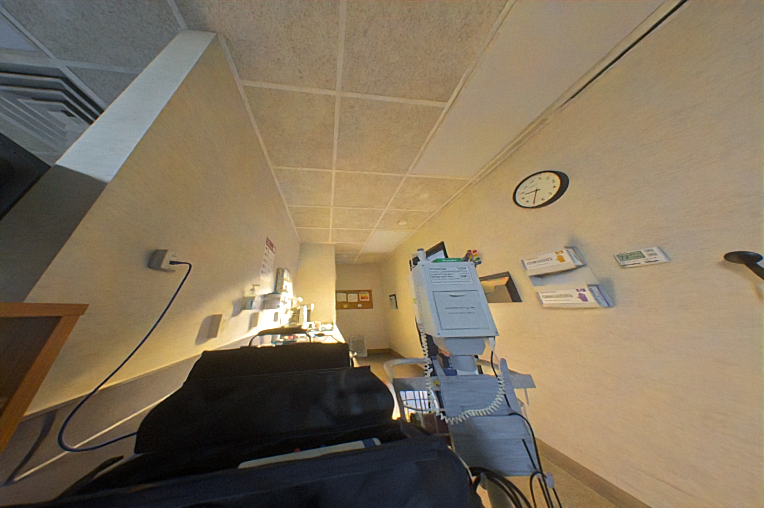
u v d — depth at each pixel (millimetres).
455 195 1977
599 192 976
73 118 1146
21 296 296
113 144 454
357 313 4362
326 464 137
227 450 259
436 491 155
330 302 2894
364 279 4753
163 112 536
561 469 1098
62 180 395
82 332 365
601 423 957
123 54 840
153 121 506
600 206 972
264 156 1391
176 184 586
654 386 805
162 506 115
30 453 286
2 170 341
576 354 1057
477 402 374
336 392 310
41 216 356
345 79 954
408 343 3198
